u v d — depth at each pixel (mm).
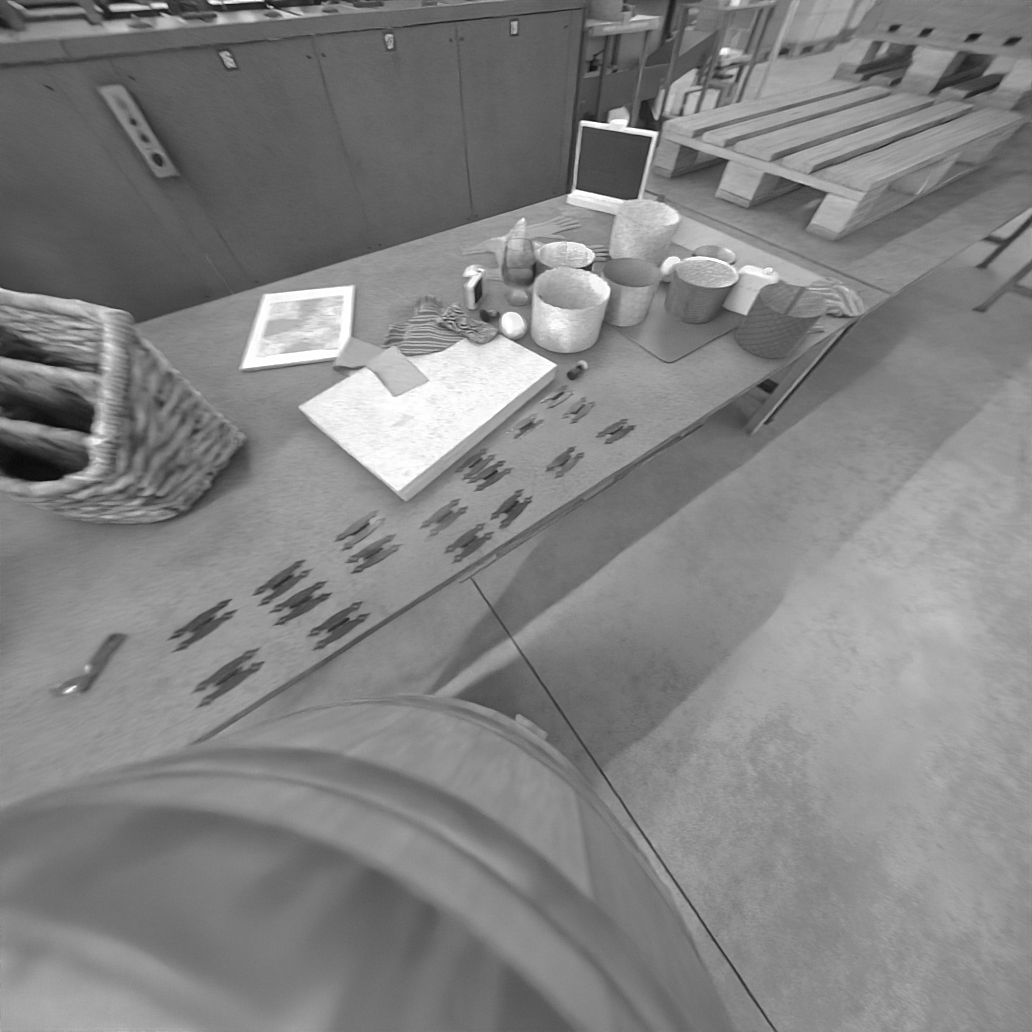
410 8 1414
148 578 541
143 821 117
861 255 1059
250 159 1455
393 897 110
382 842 135
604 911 171
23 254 1300
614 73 2400
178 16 1314
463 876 136
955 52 1483
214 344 847
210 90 1284
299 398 748
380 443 635
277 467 651
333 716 287
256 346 826
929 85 1570
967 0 1409
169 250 1503
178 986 72
